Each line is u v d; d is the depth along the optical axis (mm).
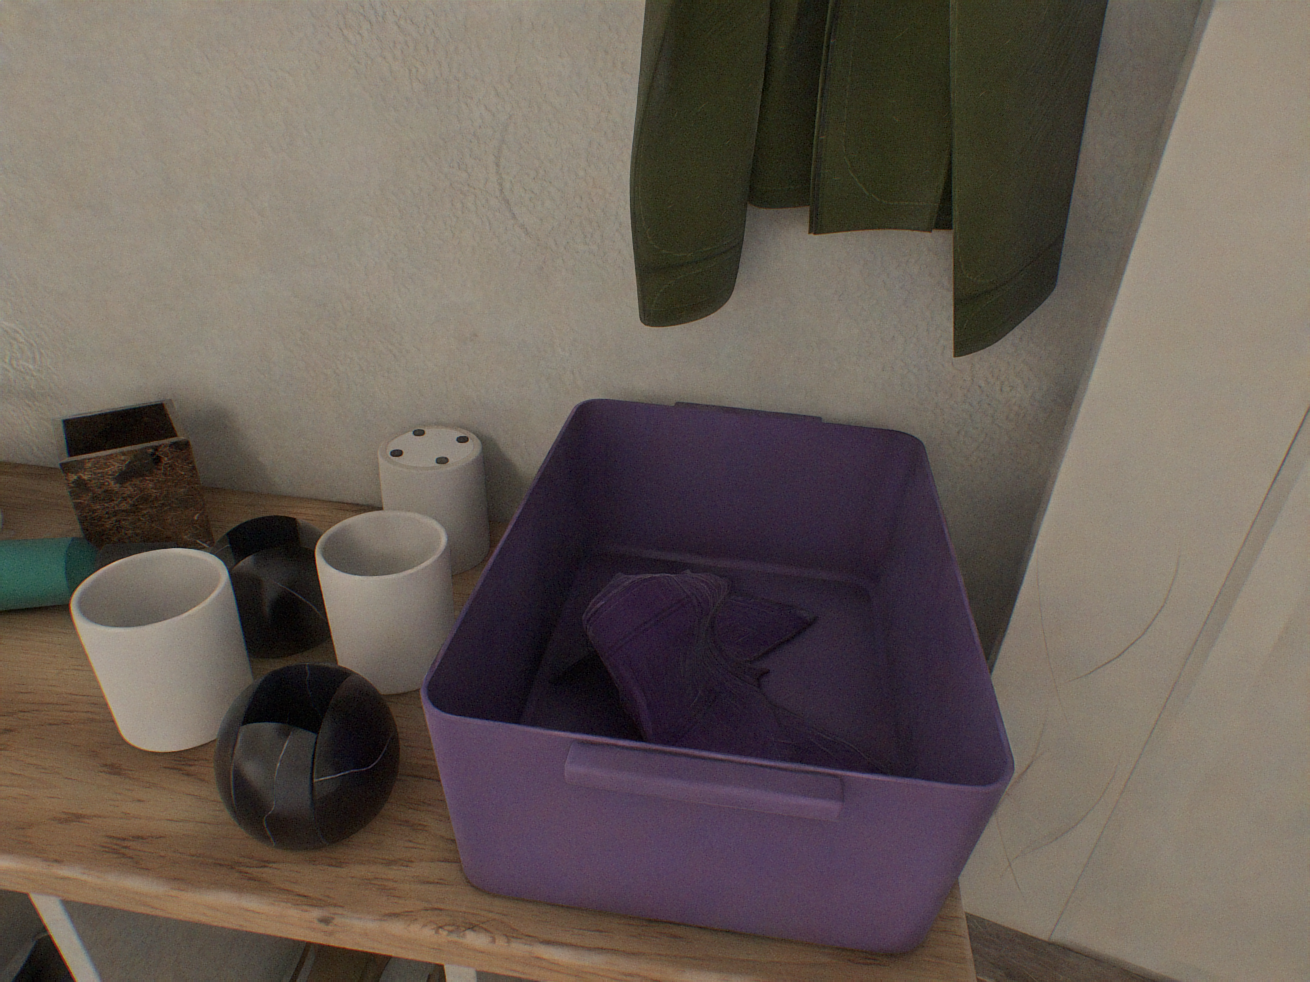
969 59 438
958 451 693
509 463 752
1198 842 605
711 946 440
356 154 633
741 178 526
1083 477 516
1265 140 408
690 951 437
